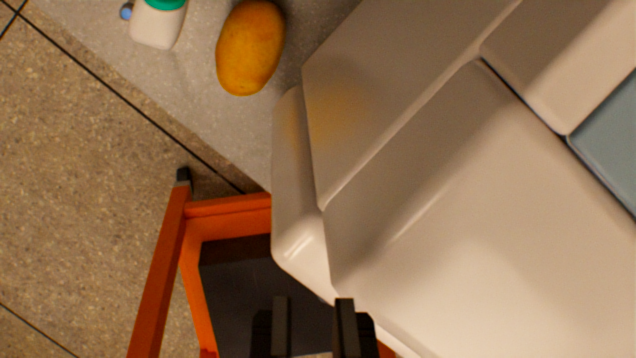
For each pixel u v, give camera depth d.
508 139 0.305
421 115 0.371
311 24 0.667
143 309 1.174
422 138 0.352
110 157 1.668
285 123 0.582
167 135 1.654
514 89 0.318
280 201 0.468
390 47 0.485
